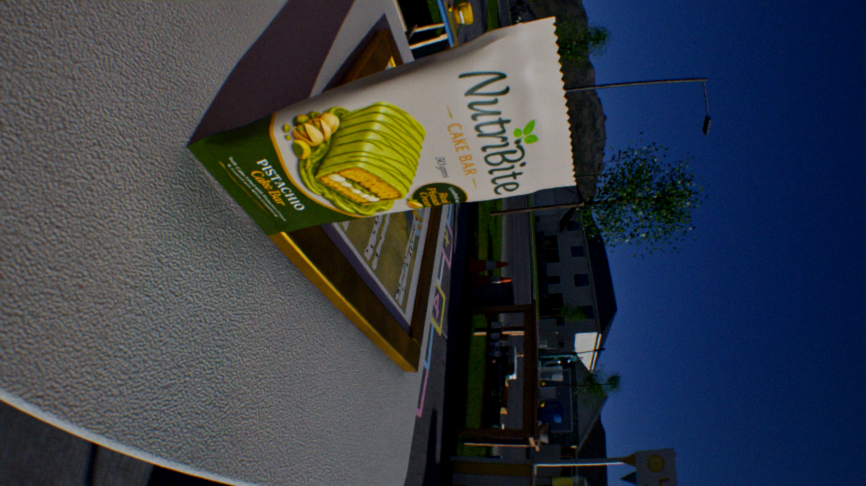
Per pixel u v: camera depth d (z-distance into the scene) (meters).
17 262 0.080
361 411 0.314
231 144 0.149
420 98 0.121
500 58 0.111
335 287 0.268
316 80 0.285
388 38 0.403
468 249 4.209
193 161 0.167
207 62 0.173
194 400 0.153
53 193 0.095
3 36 0.065
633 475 2.322
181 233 0.159
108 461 0.530
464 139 0.132
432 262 0.502
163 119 0.147
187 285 0.160
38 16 0.077
